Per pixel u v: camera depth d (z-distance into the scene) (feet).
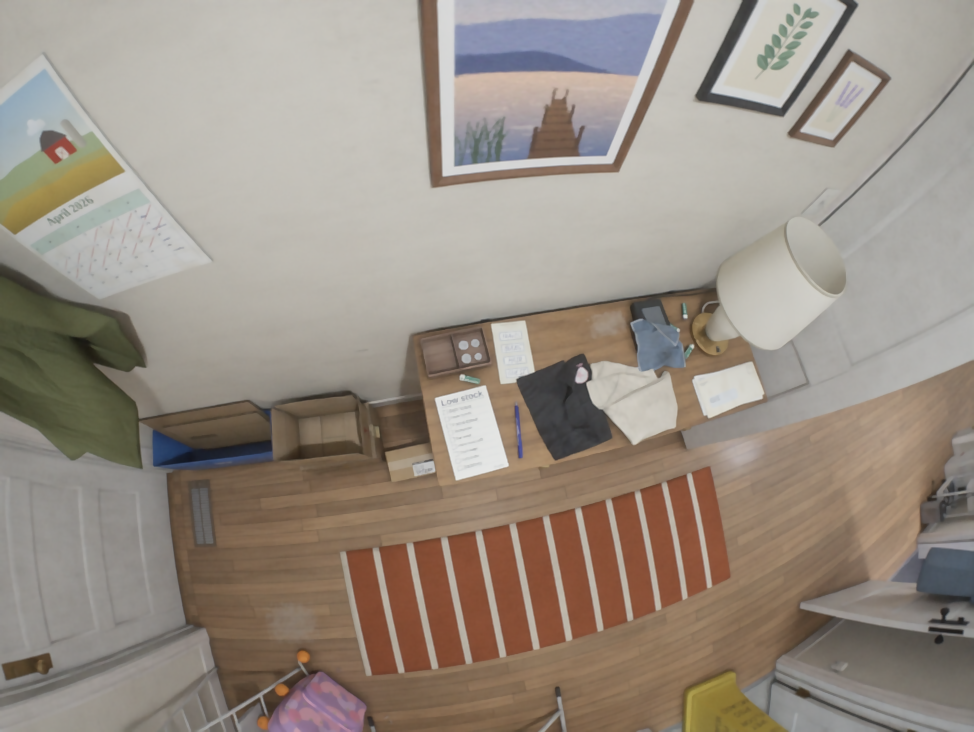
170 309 2.208
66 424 1.614
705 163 1.792
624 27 1.005
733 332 2.823
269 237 1.856
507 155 1.623
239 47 0.891
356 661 4.539
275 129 1.258
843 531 4.830
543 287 3.049
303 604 4.800
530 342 3.242
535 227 2.248
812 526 4.935
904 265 1.652
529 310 3.443
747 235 2.643
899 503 4.845
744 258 2.308
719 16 0.913
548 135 1.529
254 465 5.438
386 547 5.087
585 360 3.155
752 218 2.392
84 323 1.596
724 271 2.529
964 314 1.153
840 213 2.136
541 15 0.968
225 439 5.188
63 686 1.752
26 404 1.357
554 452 2.944
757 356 3.681
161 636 3.833
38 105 0.676
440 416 3.038
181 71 0.885
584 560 5.000
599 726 4.109
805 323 2.066
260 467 5.431
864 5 0.583
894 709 1.428
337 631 4.685
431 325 3.366
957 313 1.223
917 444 5.233
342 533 5.153
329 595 4.858
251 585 4.854
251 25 0.833
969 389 5.595
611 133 1.540
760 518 5.067
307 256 2.093
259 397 4.360
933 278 1.399
